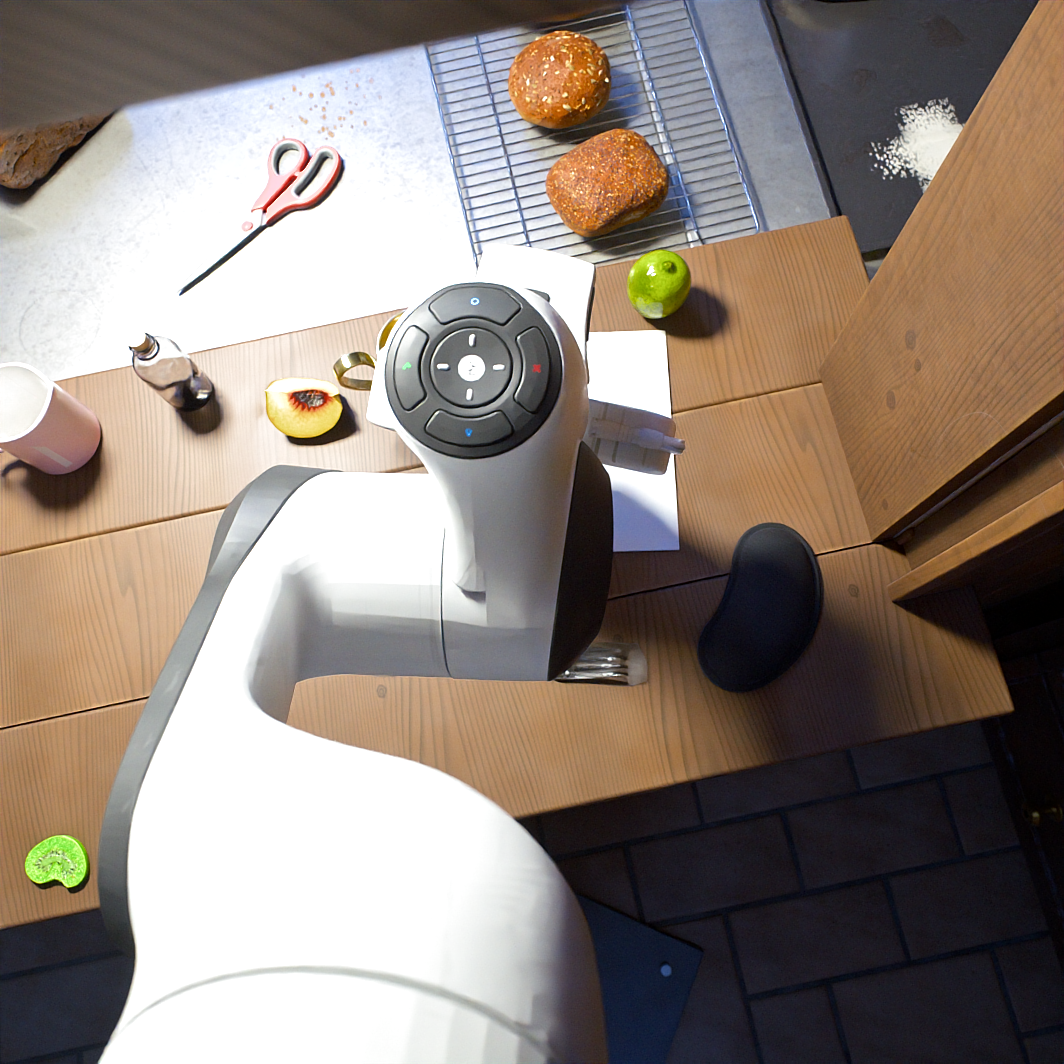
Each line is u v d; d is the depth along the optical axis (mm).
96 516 743
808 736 674
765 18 913
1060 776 1286
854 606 697
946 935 1502
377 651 392
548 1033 175
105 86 110
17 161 876
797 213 874
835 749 672
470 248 880
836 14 925
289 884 187
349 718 693
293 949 170
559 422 346
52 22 100
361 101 929
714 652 678
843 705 679
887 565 704
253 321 871
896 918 1514
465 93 926
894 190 871
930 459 580
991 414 496
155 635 716
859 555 707
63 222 909
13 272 897
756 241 779
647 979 1494
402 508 390
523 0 111
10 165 870
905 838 1543
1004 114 429
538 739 682
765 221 873
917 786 1563
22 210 914
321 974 168
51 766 694
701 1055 1474
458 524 361
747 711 681
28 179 900
